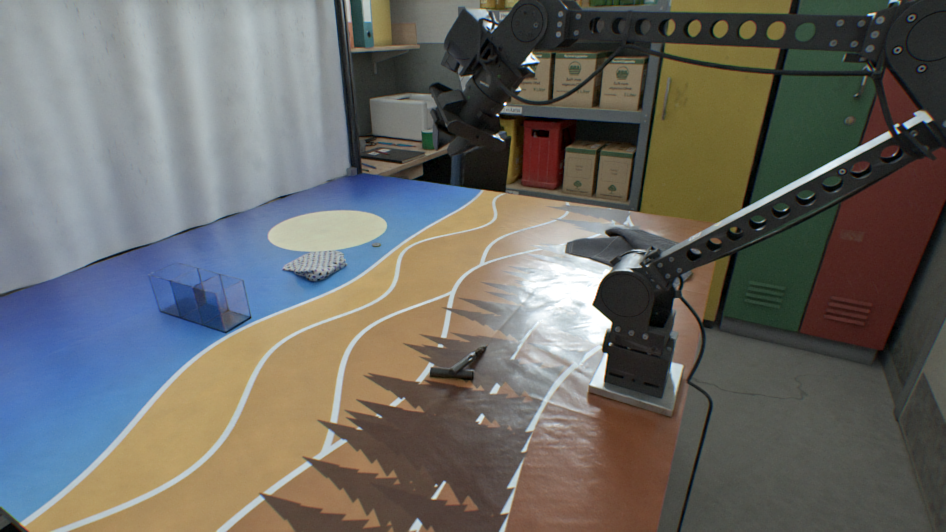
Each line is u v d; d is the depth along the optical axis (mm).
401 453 652
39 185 1079
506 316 962
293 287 1081
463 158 2026
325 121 1793
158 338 905
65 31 1074
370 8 2567
